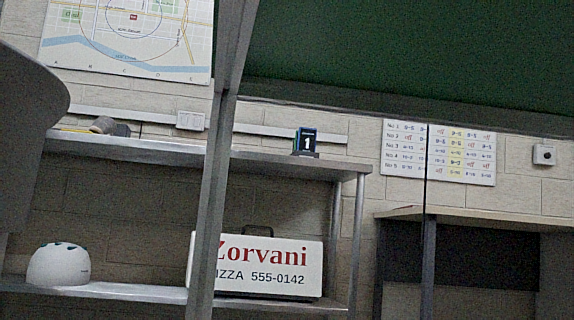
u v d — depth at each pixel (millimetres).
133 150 1973
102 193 2274
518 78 909
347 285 2370
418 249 2406
